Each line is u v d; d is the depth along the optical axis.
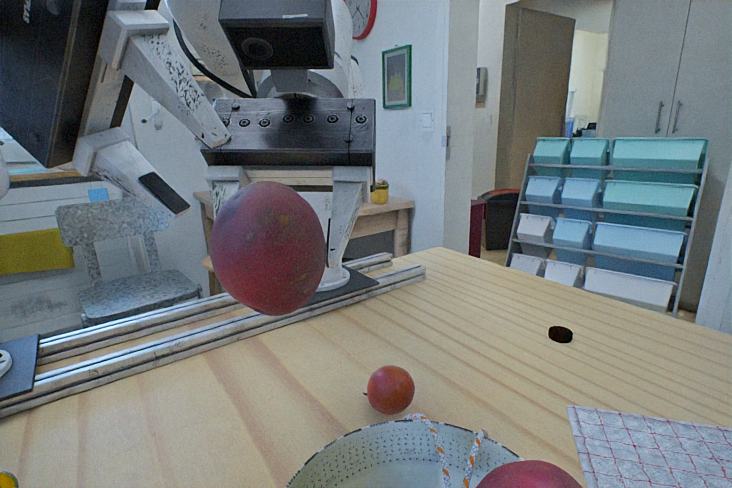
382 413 0.482
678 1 2.072
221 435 0.473
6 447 0.465
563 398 0.518
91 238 1.736
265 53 0.266
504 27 3.532
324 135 0.288
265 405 0.522
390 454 0.345
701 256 2.193
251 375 0.586
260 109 0.303
